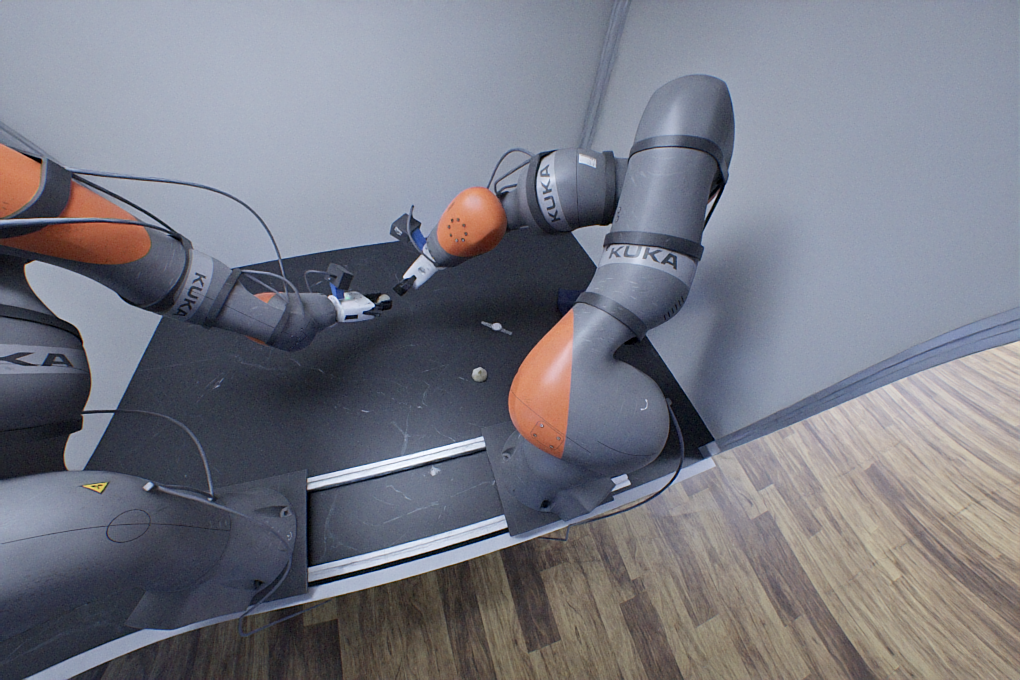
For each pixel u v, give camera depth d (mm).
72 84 578
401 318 986
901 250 380
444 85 810
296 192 934
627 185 342
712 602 1143
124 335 755
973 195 320
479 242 538
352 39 650
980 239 321
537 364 366
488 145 1011
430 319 994
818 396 511
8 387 230
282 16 577
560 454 366
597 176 404
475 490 698
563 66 845
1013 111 298
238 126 716
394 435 756
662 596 1152
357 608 1038
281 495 603
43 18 526
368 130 853
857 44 375
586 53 825
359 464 704
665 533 1302
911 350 371
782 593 1168
